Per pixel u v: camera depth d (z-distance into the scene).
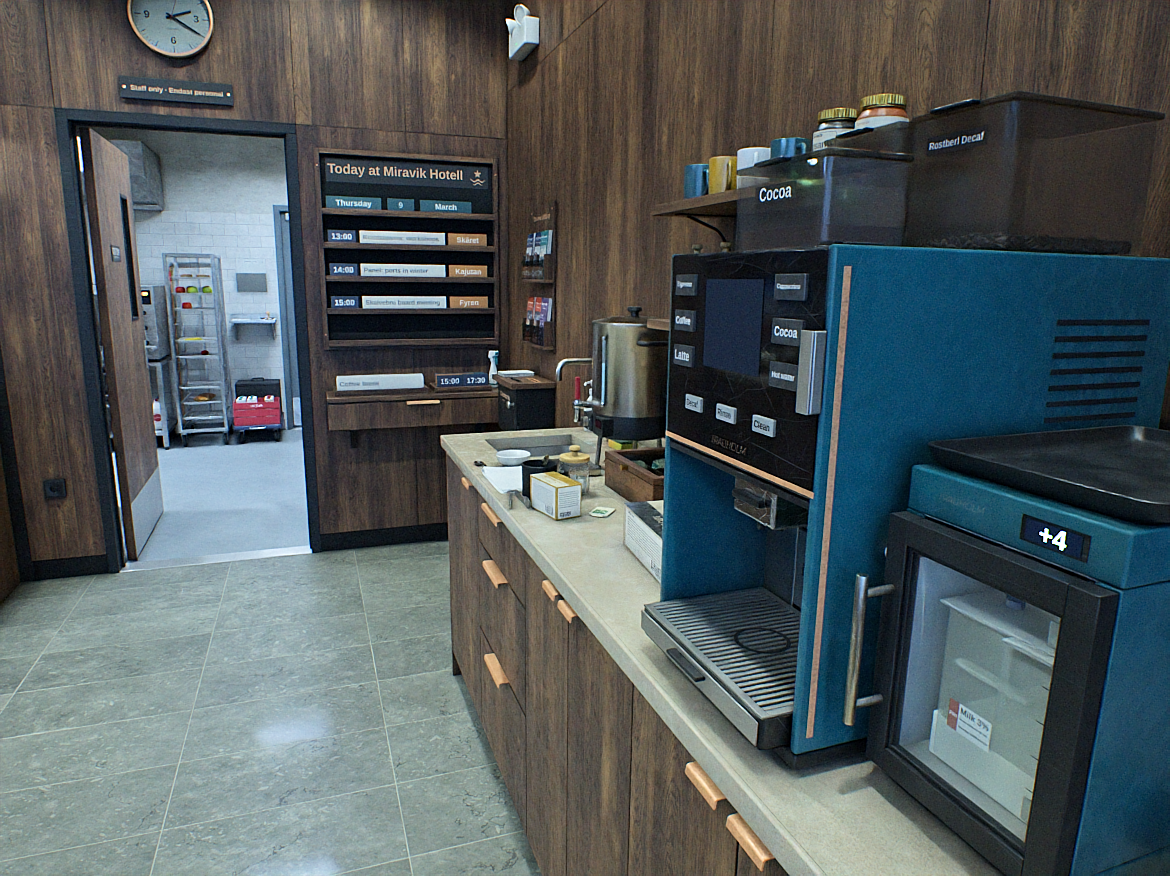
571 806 1.448
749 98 1.797
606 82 2.618
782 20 1.657
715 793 0.852
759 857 0.758
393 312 3.821
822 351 0.710
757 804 0.769
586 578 1.353
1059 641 0.579
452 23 3.702
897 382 0.747
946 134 0.832
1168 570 0.562
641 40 2.335
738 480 0.947
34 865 1.821
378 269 3.770
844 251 0.695
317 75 3.544
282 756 2.272
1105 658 0.558
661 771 1.036
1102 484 0.657
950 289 0.747
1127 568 0.545
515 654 1.810
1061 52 1.053
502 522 1.857
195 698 2.578
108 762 2.223
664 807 1.033
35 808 2.020
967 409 0.786
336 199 3.641
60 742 2.314
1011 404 0.806
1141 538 0.543
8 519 3.428
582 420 2.141
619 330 1.993
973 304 0.761
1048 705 0.591
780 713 0.803
